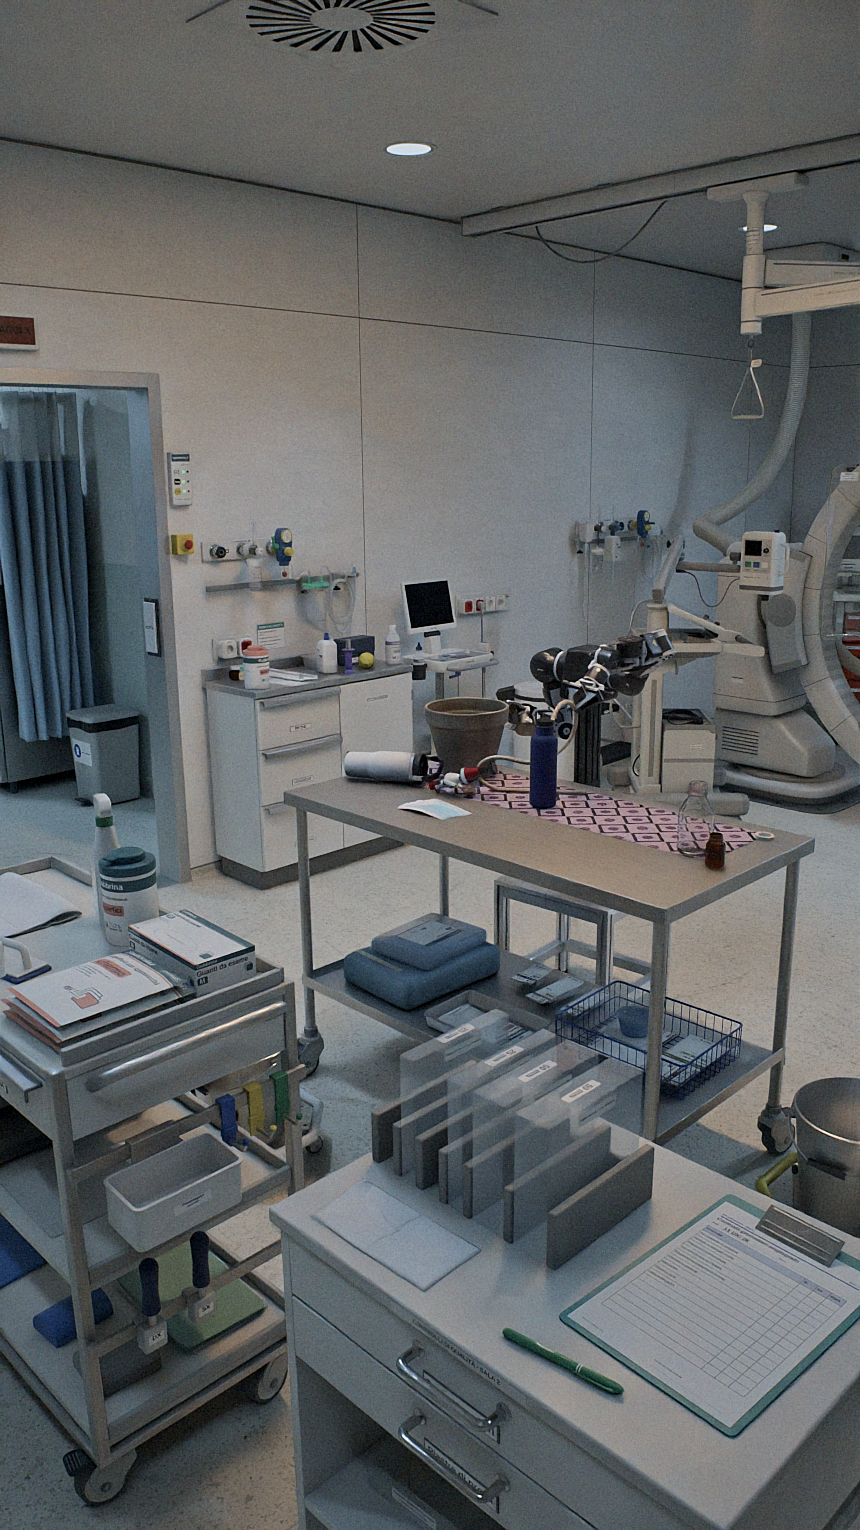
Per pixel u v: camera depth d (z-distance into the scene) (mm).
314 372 5143
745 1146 3068
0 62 3254
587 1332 1195
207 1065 1940
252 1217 2801
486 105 3767
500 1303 1245
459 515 5950
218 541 4925
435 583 5670
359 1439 1583
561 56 3307
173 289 4579
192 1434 2149
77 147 4162
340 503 5381
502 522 6189
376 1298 1279
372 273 5274
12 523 6066
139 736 6462
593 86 3577
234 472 4939
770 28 3077
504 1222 1340
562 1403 1105
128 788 6358
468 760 3299
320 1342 1403
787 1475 1068
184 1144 1889
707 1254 1311
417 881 5100
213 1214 1831
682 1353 1161
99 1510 1980
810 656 6109
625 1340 1181
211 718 5011
